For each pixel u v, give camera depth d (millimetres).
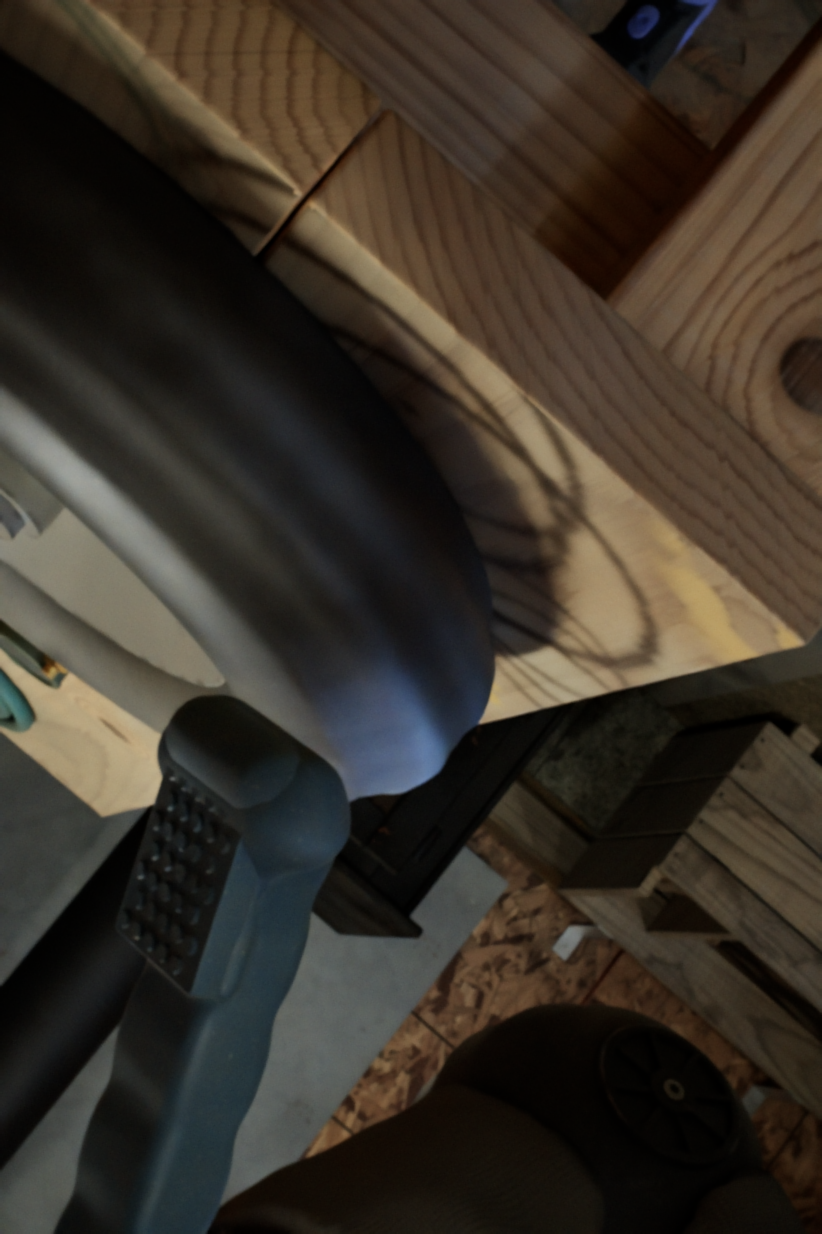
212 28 727
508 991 4206
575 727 4155
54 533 999
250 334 758
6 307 744
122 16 721
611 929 4098
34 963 3421
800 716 3779
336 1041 4098
